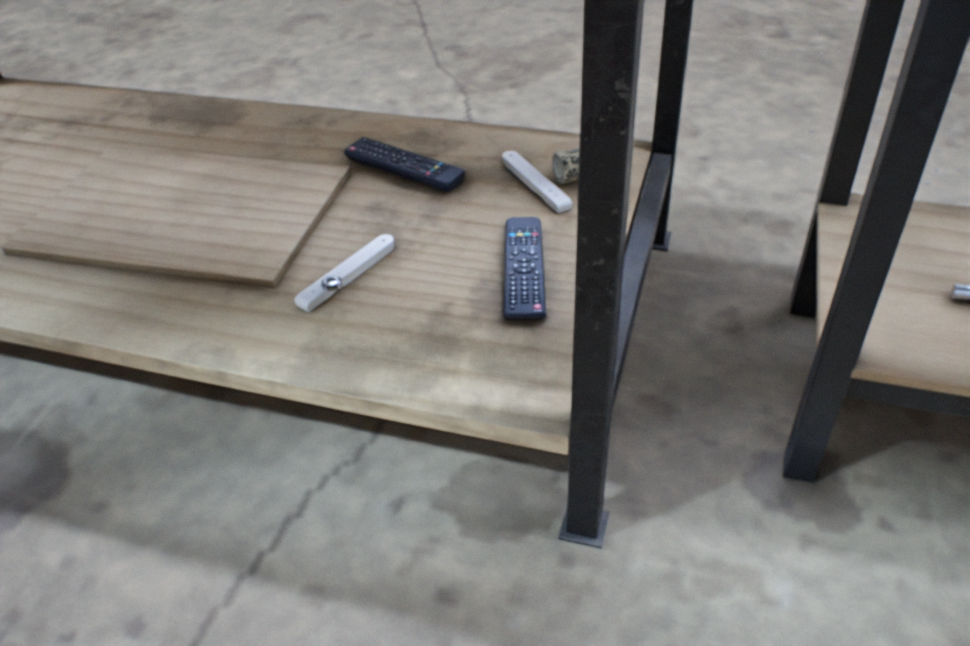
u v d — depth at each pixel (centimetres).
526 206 125.9
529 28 222.5
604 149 66.8
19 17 249.3
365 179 133.8
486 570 101.6
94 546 106.5
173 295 114.0
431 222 124.0
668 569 100.5
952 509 104.6
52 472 116.0
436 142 141.5
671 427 117.1
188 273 116.1
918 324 99.2
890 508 105.2
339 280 110.9
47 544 107.0
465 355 102.5
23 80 169.4
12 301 114.7
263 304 111.6
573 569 101.1
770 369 124.5
